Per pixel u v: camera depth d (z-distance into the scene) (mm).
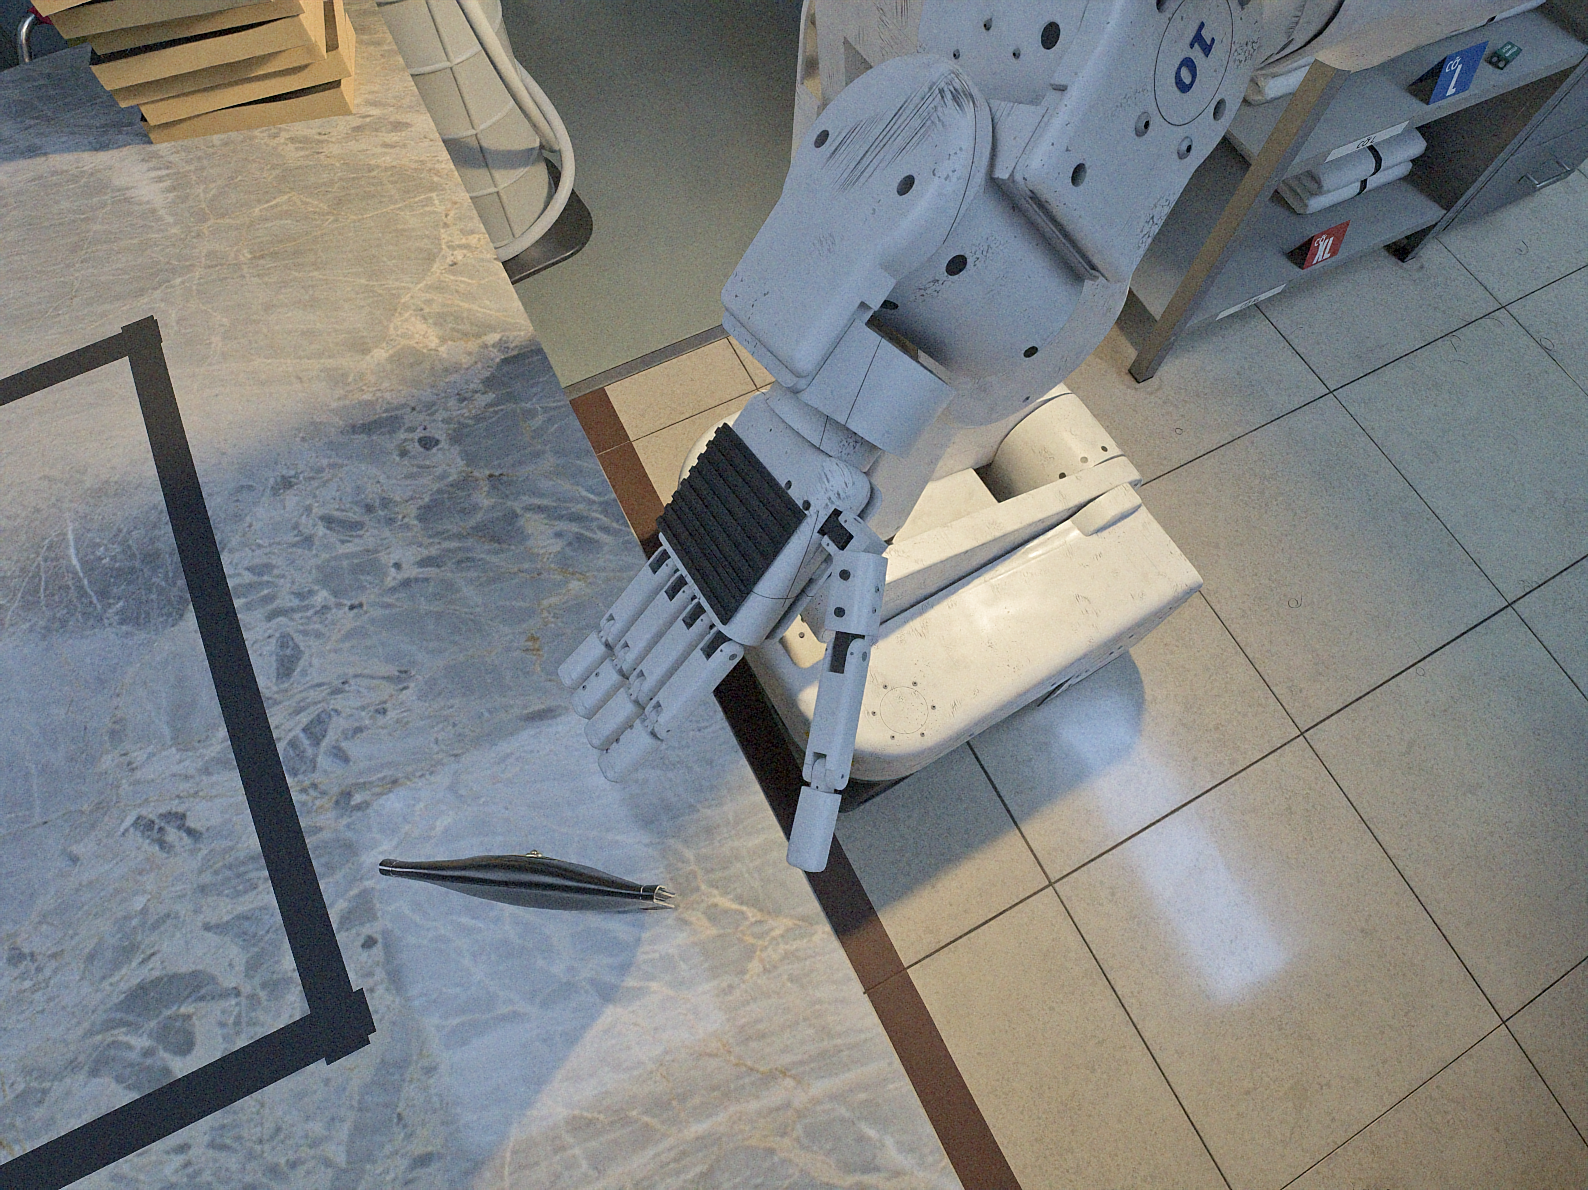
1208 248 1313
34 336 642
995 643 1010
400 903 498
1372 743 1363
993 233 281
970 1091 1168
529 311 1641
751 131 1833
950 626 1017
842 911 1252
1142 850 1293
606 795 524
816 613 917
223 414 619
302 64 694
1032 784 1327
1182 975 1228
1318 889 1277
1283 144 1116
